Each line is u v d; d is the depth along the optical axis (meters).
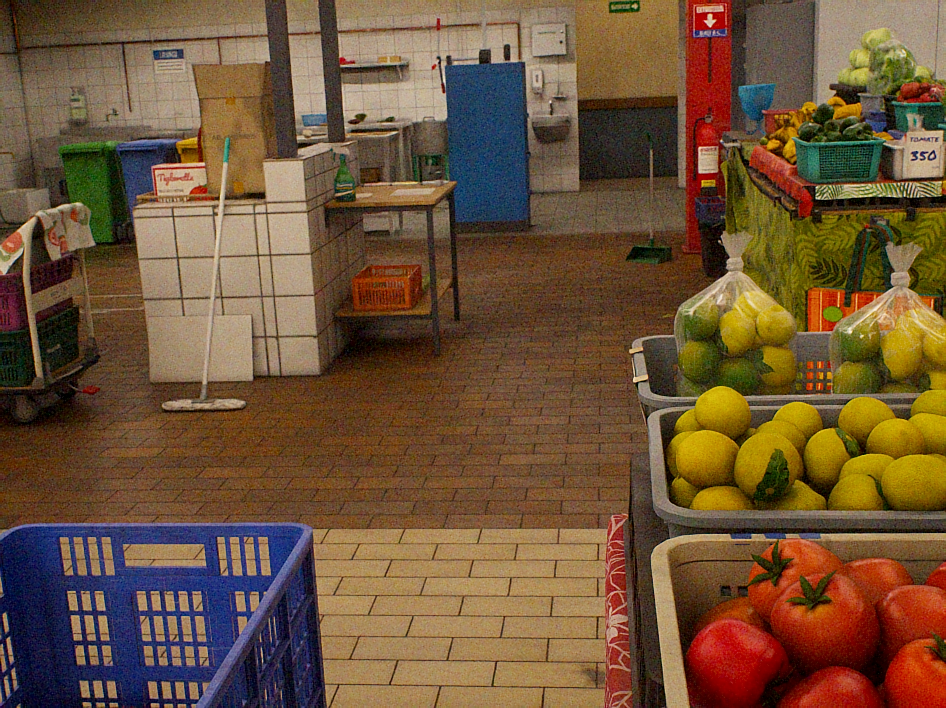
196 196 5.845
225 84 5.674
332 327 6.042
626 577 1.349
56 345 5.349
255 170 5.772
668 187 13.263
